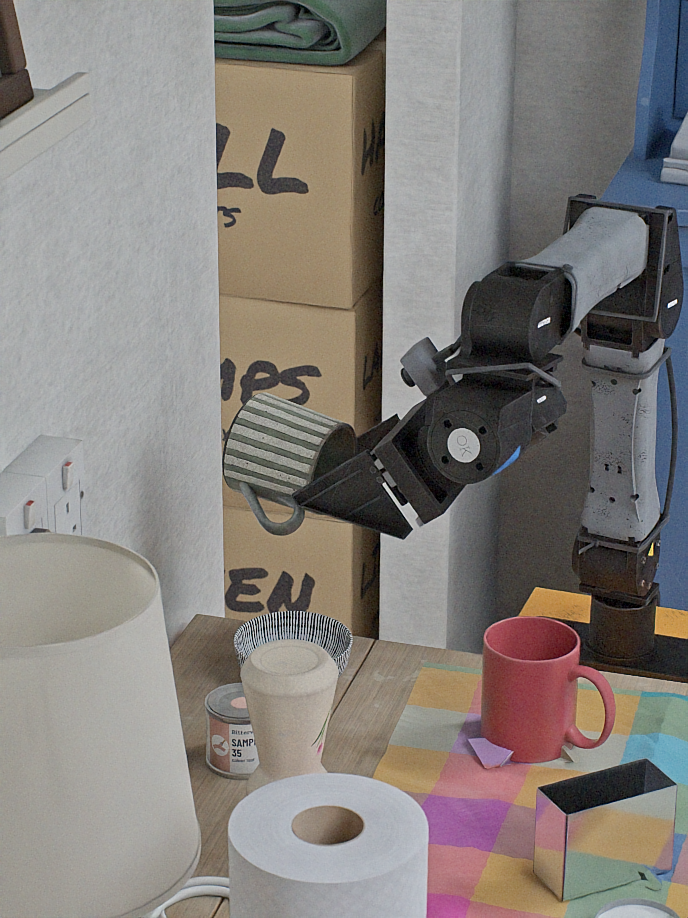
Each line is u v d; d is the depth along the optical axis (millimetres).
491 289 1785
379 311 3383
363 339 3313
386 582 3380
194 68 2064
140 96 1944
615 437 2070
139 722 1499
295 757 1774
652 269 1971
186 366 2138
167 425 2107
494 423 1731
